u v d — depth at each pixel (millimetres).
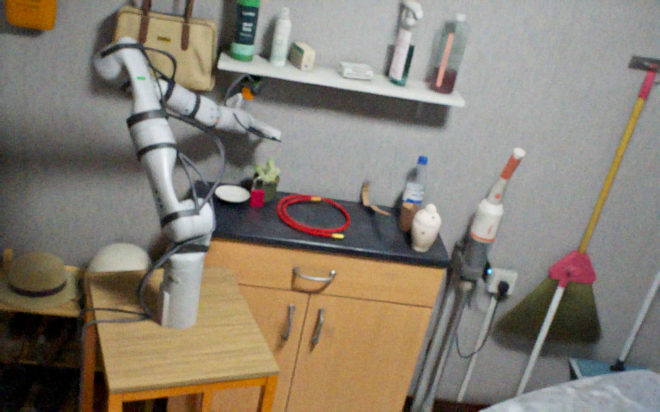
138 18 2030
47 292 2264
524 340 2742
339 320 2251
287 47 2109
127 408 2475
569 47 2230
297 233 2142
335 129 2314
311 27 2161
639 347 2786
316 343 2238
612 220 2520
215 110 1978
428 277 2195
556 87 2287
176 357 1684
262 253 2127
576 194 2466
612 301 2680
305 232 2157
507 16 2176
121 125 2271
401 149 2357
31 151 2295
